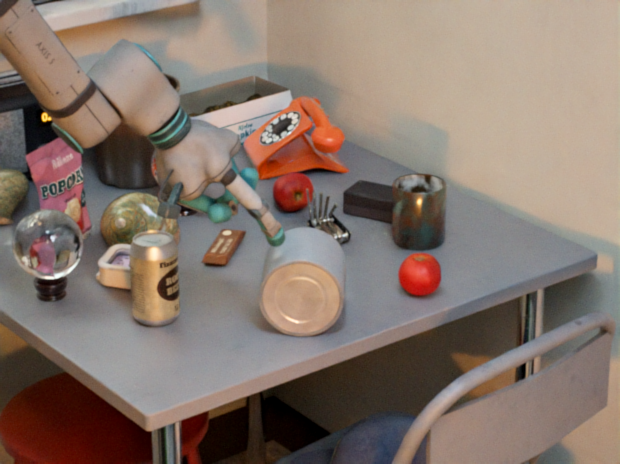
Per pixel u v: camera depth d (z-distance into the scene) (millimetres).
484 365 2242
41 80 2123
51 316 2487
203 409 2282
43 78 2121
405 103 3011
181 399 2266
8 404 2837
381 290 2558
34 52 2091
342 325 2456
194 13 3177
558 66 2688
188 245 2707
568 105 2692
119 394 2280
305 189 2799
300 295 2402
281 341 2413
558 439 2400
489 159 2871
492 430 2291
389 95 3041
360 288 2564
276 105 3122
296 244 2430
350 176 2962
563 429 2403
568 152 2718
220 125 3050
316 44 3174
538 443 2363
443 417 2226
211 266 2637
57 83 2136
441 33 2889
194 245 2707
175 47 3175
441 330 3087
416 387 3189
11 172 2788
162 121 2254
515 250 2683
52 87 2135
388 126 3064
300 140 3008
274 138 2957
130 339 2421
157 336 2429
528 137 2782
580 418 2435
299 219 2797
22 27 2062
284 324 2421
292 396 3535
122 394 2279
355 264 2640
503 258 2657
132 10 3013
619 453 2795
